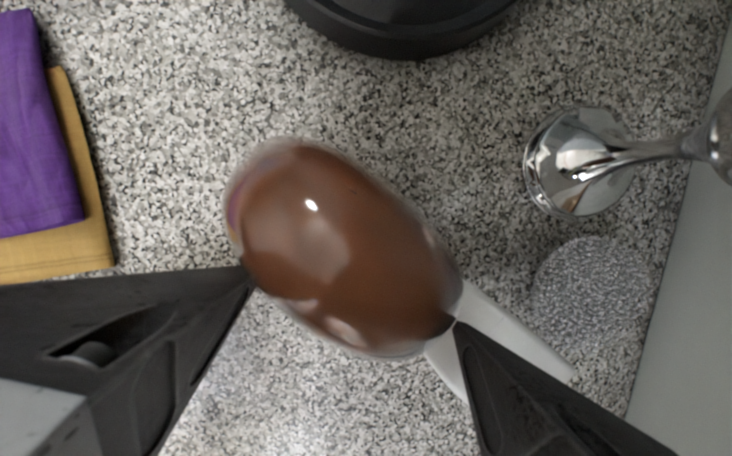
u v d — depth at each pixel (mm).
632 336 186
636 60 166
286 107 156
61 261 153
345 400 177
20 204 144
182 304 56
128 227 157
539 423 58
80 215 142
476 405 79
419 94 160
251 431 175
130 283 58
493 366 76
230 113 155
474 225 171
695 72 170
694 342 161
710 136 92
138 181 155
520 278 176
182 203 158
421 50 147
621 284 151
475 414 78
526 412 62
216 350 70
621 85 167
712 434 148
